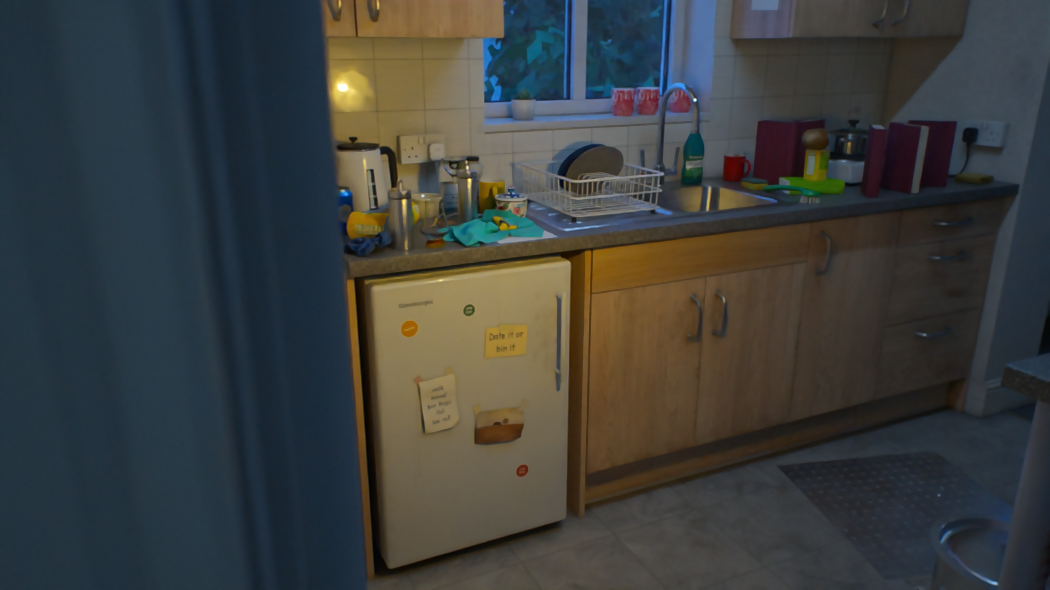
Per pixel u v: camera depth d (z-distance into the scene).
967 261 2.839
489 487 2.164
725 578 2.123
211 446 0.135
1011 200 2.813
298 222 0.267
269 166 0.258
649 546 2.255
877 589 2.086
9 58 0.107
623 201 2.391
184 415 0.131
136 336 0.126
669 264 2.259
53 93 0.112
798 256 2.472
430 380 1.985
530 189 2.635
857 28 2.663
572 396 2.316
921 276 2.754
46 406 0.119
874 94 3.190
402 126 2.386
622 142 2.740
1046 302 3.033
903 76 3.140
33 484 0.121
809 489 2.544
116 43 0.112
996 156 2.842
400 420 1.984
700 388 2.449
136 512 0.134
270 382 0.201
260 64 0.249
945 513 2.420
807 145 2.572
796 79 2.995
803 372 2.632
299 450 0.291
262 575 0.160
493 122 2.538
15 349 0.115
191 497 0.135
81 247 0.119
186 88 0.130
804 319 2.563
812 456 2.748
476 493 2.150
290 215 0.265
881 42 3.127
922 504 2.467
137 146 0.117
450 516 2.134
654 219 2.229
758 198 2.573
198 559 0.139
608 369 2.270
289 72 0.253
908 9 2.737
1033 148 2.739
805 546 2.259
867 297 2.665
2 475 0.119
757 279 2.424
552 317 2.097
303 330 0.279
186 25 0.127
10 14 0.106
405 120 2.385
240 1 0.174
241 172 0.184
